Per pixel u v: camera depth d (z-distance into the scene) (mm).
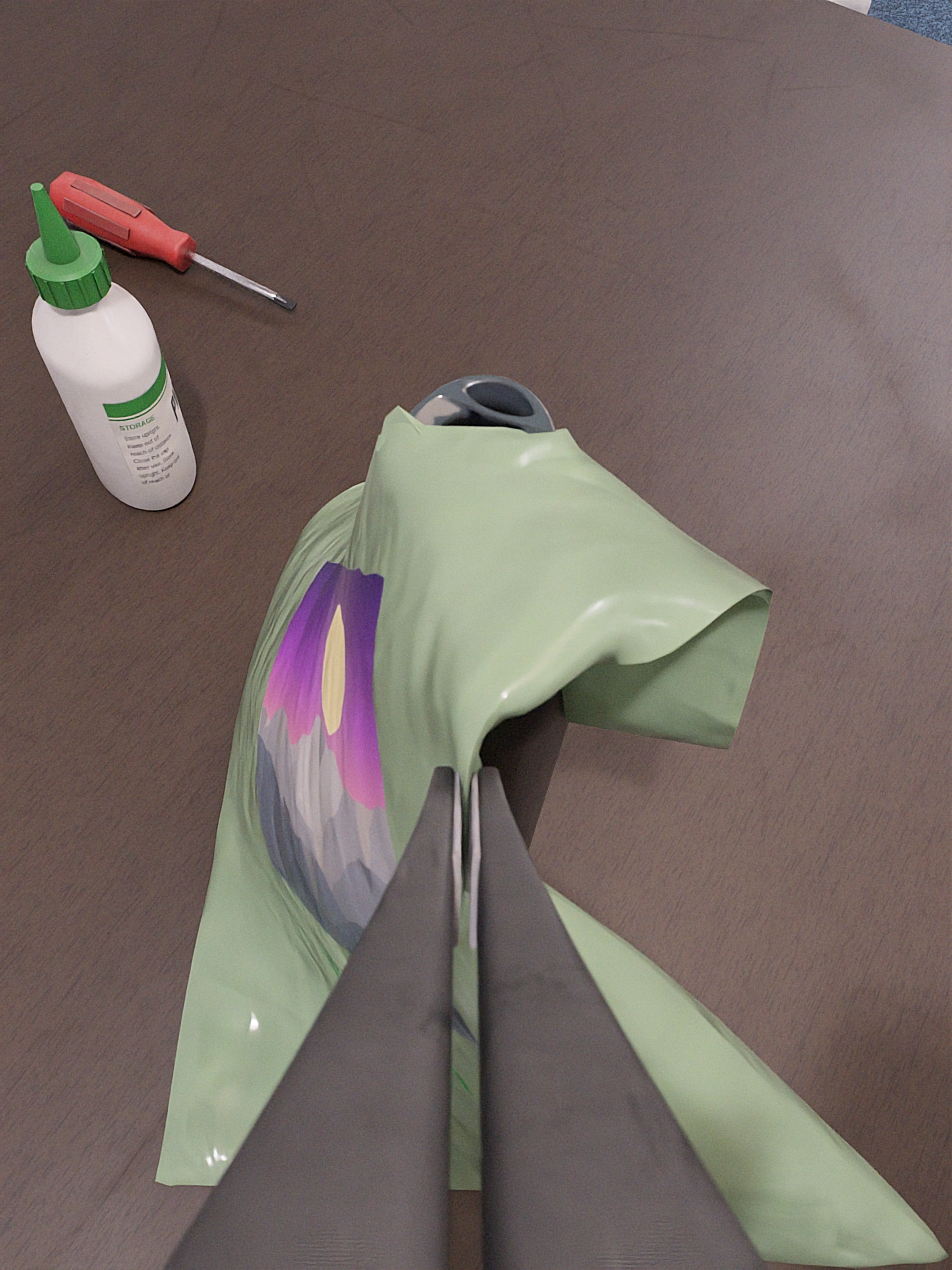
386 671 198
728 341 589
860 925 431
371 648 208
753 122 685
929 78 716
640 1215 86
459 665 170
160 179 630
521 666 164
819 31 737
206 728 459
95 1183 373
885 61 724
